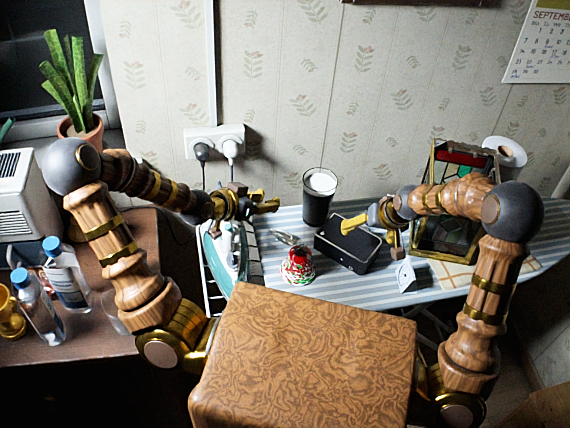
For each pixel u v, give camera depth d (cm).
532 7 111.0
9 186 100.2
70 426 141.6
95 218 74.9
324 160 140.5
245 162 135.3
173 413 145.4
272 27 105.9
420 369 80.5
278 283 123.1
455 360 72.8
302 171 142.2
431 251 127.3
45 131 127.8
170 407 141.2
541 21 114.6
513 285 69.5
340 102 125.7
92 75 110.5
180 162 130.6
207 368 72.8
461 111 135.7
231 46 107.6
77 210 74.3
